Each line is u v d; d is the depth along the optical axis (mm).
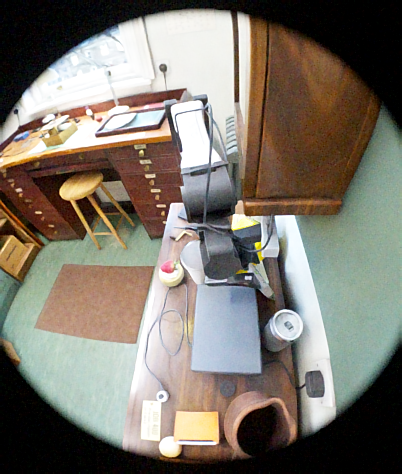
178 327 549
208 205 290
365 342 211
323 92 171
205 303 478
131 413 425
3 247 1521
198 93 1329
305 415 394
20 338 1326
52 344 1293
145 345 527
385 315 182
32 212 1602
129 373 1152
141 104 1370
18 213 2057
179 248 719
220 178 283
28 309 1483
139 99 1341
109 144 1032
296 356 504
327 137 207
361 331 222
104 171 1852
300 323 378
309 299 440
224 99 1350
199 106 367
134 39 1050
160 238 1803
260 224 347
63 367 1190
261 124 207
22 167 1220
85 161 1304
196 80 1261
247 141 224
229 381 445
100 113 1403
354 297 243
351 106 176
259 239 341
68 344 1289
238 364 389
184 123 349
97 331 1330
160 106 1206
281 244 680
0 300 1395
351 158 223
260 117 201
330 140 209
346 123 191
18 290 1609
